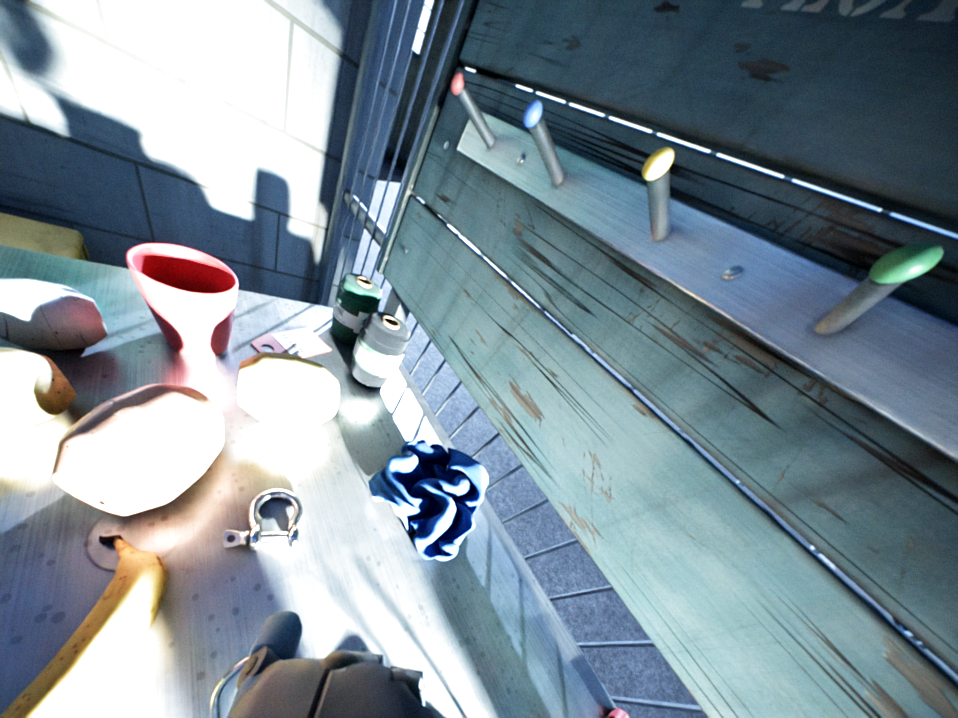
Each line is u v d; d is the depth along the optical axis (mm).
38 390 221
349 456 365
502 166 350
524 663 293
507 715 257
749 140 201
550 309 330
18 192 739
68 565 201
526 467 379
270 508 283
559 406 333
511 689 272
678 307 241
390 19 638
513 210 354
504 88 345
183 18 630
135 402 201
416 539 314
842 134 172
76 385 279
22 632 175
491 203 378
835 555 192
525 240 345
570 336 321
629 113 253
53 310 260
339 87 801
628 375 276
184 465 215
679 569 260
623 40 250
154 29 628
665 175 186
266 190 921
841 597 191
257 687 65
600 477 306
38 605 184
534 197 323
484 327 409
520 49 323
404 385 519
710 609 246
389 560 301
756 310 202
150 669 187
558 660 310
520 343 365
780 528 211
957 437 152
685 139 233
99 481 179
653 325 256
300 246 1092
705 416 235
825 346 181
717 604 242
